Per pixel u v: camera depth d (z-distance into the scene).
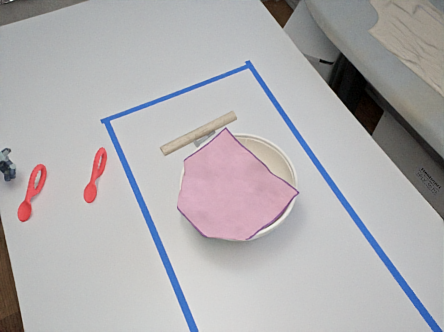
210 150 0.847
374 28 1.015
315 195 0.900
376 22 1.025
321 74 1.626
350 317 0.772
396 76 0.937
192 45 1.154
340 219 0.869
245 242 0.853
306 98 1.038
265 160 0.876
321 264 0.823
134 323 0.785
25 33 1.202
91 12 1.238
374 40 0.996
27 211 0.901
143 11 1.232
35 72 1.126
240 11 1.212
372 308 0.778
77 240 0.875
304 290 0.799
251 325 0.772
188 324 0.778
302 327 0.766
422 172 1.114
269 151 0.856
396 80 0.931
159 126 1.018
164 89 1.078
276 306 0.787
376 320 0.767
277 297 0.795
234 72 1.095
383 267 0.815
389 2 1.056
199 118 1.024
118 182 0.942
